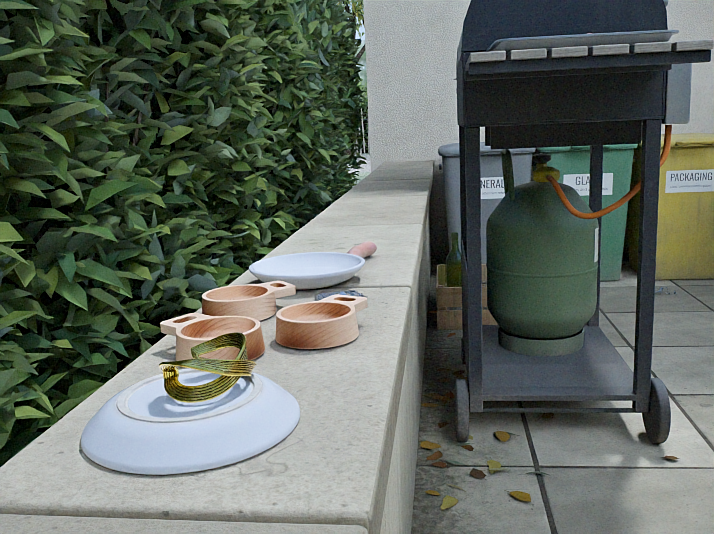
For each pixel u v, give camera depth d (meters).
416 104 3.533
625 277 3.206
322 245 1.244
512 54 1.206
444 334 2.498
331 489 0.416
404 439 1.166
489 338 2.045
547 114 1.477
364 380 0.589
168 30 1.281
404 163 3.433
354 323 0.695
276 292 0.805
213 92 1.451
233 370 0.497
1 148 0.703
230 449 0.453
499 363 1.835
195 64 1.401
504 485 1.459
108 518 0.396
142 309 1.201
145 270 1.174
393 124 3.568
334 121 3.113
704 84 3.343
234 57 1.510
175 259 1.252
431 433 1.719
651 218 1.500
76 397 0.926
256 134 1.807
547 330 1.839
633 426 1.699
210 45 1.406
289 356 0.659
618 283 3.105
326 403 0.544
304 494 0.412
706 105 3.363
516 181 3.073
